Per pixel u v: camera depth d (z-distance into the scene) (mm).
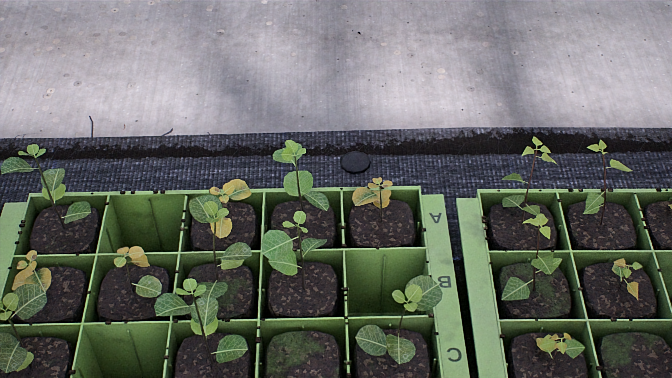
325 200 741
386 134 979
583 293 728
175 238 840
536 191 792
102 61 1074
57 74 1057
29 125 996
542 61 1074
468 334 805
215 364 678
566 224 780
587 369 686
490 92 1035
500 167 949
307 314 709
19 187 929
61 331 701
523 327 703
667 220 778
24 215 772
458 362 672
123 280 732
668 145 970
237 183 751
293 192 753
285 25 1123
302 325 703
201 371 673
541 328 702
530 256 749
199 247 756
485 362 672
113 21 1129
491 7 1150
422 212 775
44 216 780
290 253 701
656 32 1114
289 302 717
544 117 1006
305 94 1032
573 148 967
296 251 745
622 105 1020
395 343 638
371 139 975
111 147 968
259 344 688
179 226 827
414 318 700
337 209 815
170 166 949
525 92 1035
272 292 724
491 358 674
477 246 750
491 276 727
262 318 697
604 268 741
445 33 1112
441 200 786
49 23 1126
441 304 709
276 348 687
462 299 832
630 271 686
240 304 716
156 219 819
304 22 1128
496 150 965
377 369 675
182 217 817
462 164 952
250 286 728
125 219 817
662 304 722
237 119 1003
